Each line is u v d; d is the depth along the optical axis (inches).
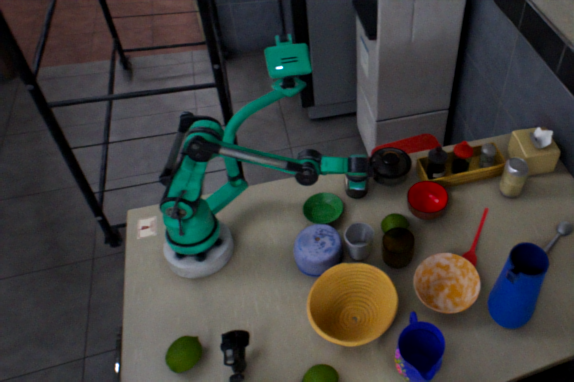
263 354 42.62
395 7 73.40
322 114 103.49
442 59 83.50
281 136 100.49
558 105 62.33
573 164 61.58
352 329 44.72
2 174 86.26
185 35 119.98
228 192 49.73
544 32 62.34
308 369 40.55
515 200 58.06
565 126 61.72
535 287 41.61
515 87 71.57
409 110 88.62
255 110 47.00
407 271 49.87
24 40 111.63
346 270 45.82
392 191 56.83
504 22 71.19
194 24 123.53
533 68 66.20
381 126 88.71
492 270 51.11
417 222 54.22
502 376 43.71
